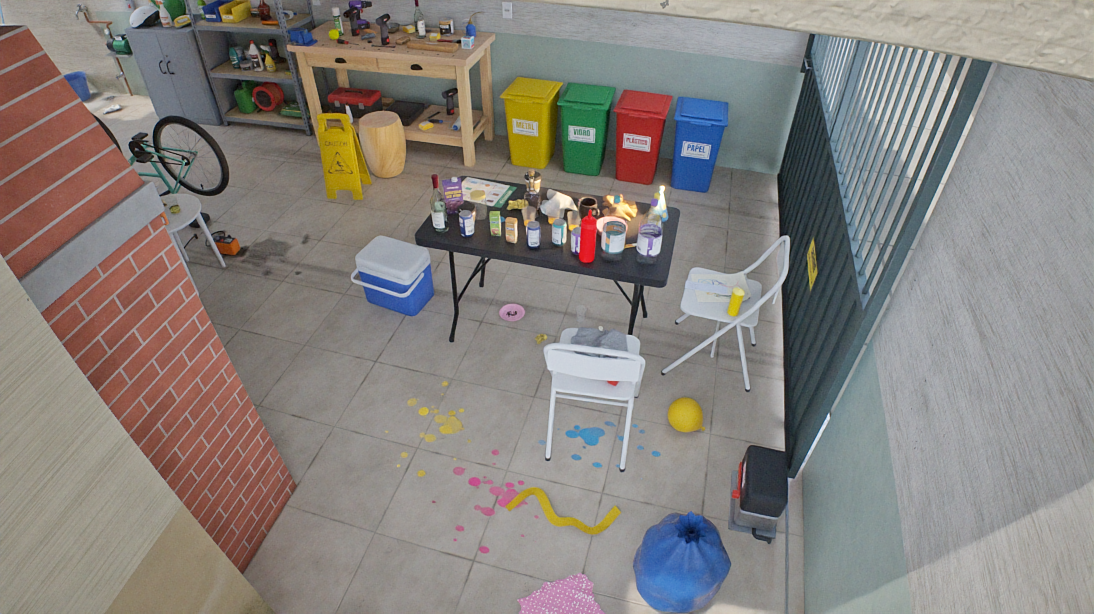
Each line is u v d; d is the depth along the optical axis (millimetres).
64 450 1225
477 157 4948
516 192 3176
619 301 3648
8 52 1303
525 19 4534
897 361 1887
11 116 1303
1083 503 912
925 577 1404
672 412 2871
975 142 1570
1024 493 1086
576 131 4504
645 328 3477
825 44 3646
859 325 2057
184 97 5254
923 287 1783
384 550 2454
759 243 4118
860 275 2199
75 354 1472
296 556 2416
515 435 2909
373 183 4626
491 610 2281
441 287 3718
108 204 1506
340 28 4560
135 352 1672
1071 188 1103
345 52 4380
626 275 2680
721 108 4315
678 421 2844
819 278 2862
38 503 1171
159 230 1688
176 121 3612
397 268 3317
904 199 1854
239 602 1948
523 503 2637
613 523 2570
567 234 2900
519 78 4663
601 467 2782
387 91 5246
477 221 2970
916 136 1823
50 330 1156
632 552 2472
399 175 4719
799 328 3101
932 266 1742
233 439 2178
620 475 2751
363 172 4544
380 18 4281
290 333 3395
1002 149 1412
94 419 1296
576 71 4706
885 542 1690
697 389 3141
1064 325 1063
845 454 2216
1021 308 1225
